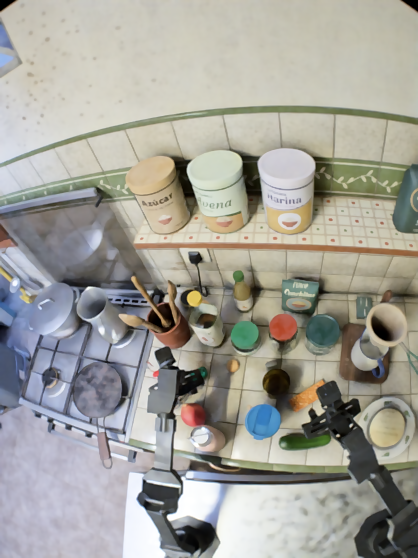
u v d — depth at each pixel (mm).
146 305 1132
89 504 1487
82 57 429
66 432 1794
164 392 677
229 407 862
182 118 539
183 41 399
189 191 720
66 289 1094
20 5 289
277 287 1023
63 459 1685
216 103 511
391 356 822
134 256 1011
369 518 661
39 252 1100
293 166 503
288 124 513
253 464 754
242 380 899
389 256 771
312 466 712
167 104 526
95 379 991
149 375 968
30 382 1080
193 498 844
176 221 650
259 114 507
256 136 553
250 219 652
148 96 512
